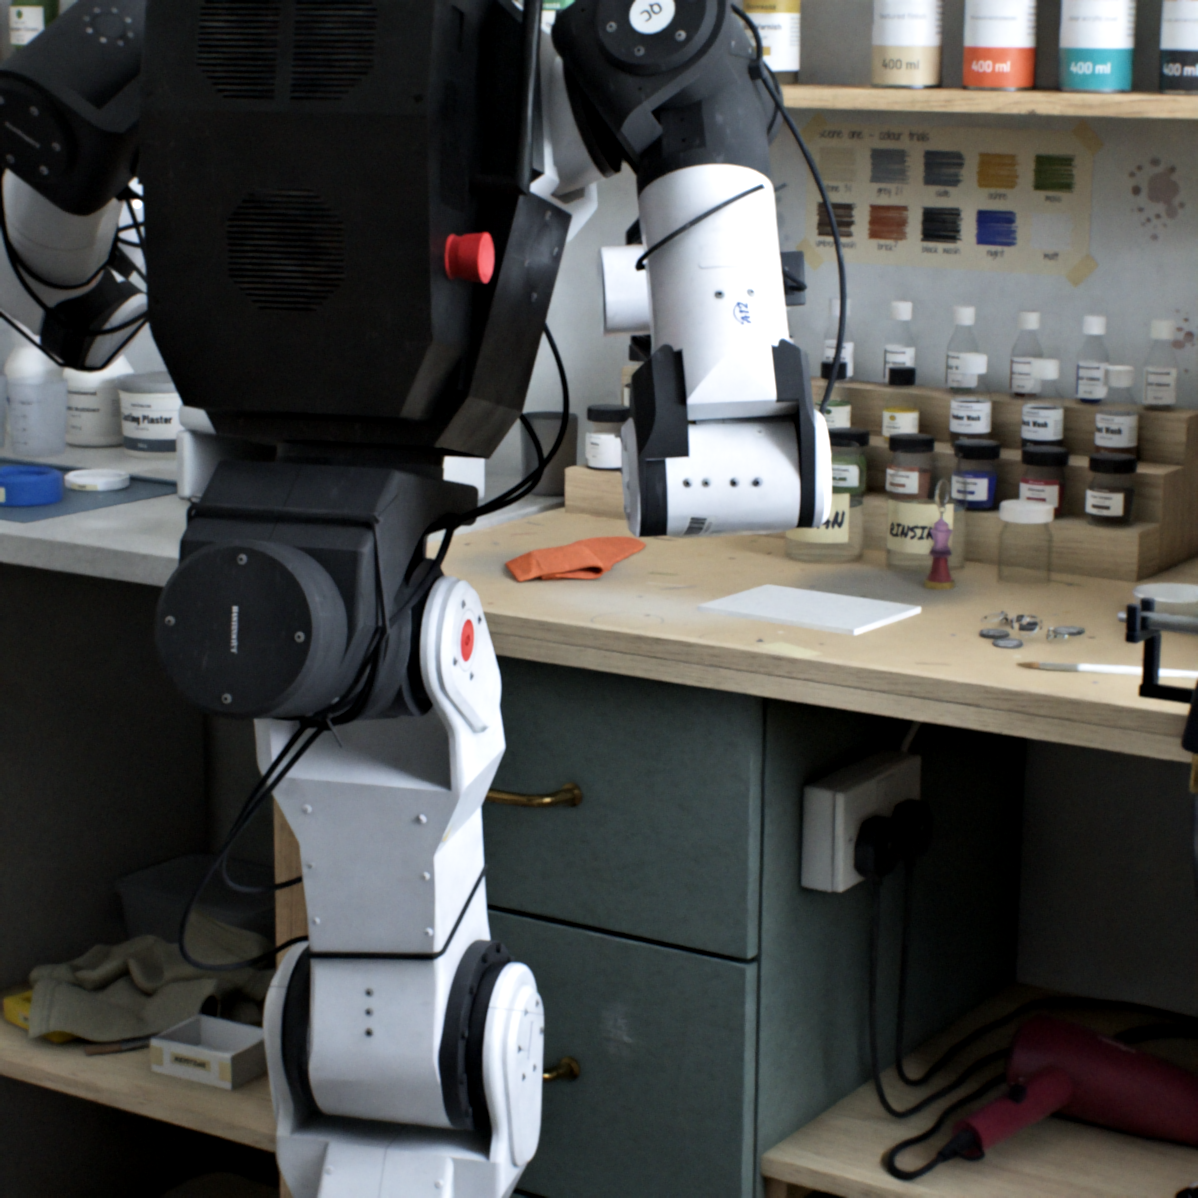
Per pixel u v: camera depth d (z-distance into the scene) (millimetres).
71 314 2138
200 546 1794
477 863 2085
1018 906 2720
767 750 2234
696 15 1781
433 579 1902
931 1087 2458
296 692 1726
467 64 1794
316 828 2002
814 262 2751
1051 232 2611
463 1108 2043
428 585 1850
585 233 2891
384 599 1789
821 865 2295
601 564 2434
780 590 2371
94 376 3118
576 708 2302
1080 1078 2351
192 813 3266
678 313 1775
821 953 2362
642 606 2325
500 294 1843
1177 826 2647
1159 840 2660
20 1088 3071
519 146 1802
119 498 2807
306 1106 2140
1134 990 2701
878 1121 2382
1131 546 2437
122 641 3125
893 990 2495
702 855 2260
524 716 2332
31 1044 2870
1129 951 2697
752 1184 2310
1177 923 2665
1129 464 2441
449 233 1781
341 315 1774
